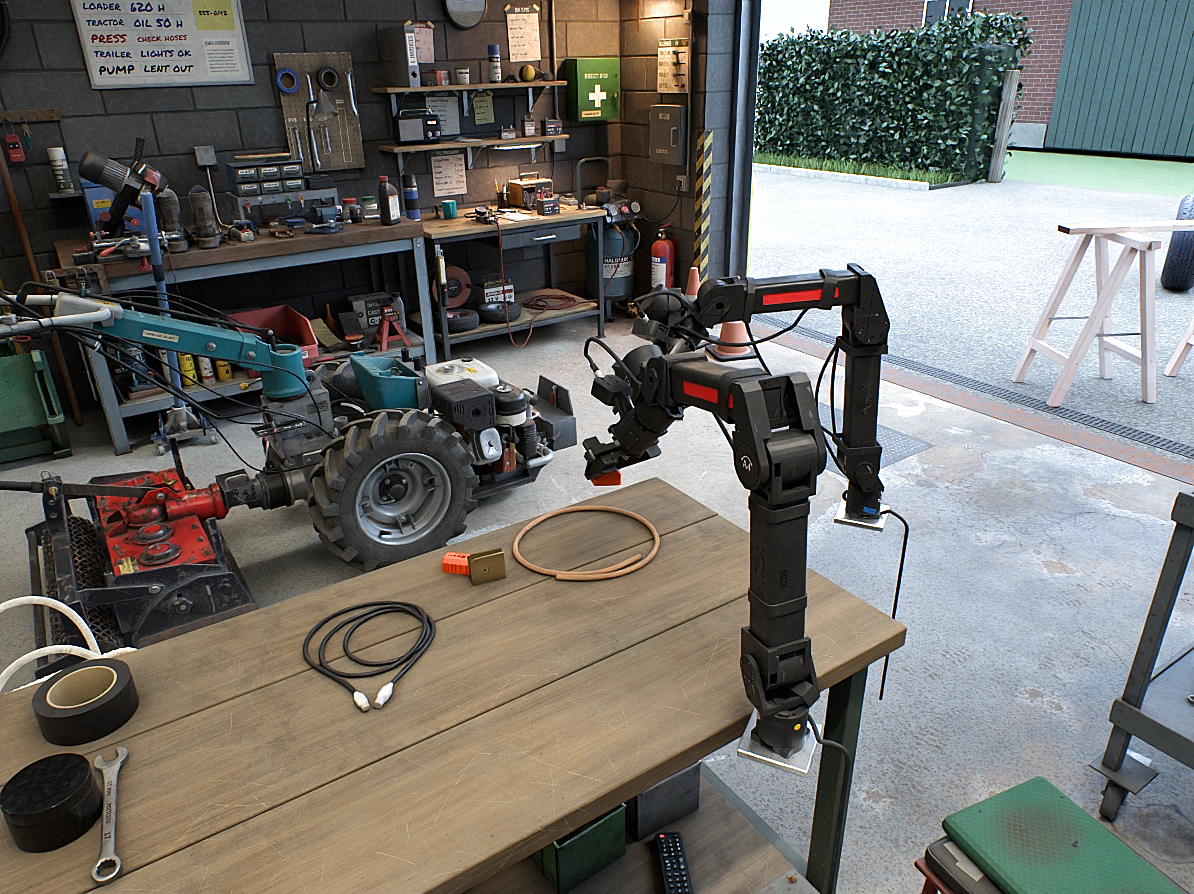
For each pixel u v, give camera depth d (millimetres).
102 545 2636
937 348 4901
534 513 3220
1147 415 3937
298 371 2724
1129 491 3262
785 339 5109
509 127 5100
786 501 910
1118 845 1266
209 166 4281
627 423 1215
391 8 4503
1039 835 1285
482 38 4827
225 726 1096
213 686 1168
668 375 1085
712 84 4786
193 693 1156
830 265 6899
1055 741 2095
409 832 938
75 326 2243
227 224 4325
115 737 1083
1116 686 2270
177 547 2490
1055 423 3864
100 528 2616
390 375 2819
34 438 3777
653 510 1593
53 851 926
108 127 3990
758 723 1023
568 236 4859
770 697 1008
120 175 3436
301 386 2747
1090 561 2825
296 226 4108
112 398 3710
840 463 1508
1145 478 3357
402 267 4974
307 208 4614
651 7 4987
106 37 3862
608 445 1225
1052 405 4050
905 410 4056
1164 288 5988
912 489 3321
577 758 1031
